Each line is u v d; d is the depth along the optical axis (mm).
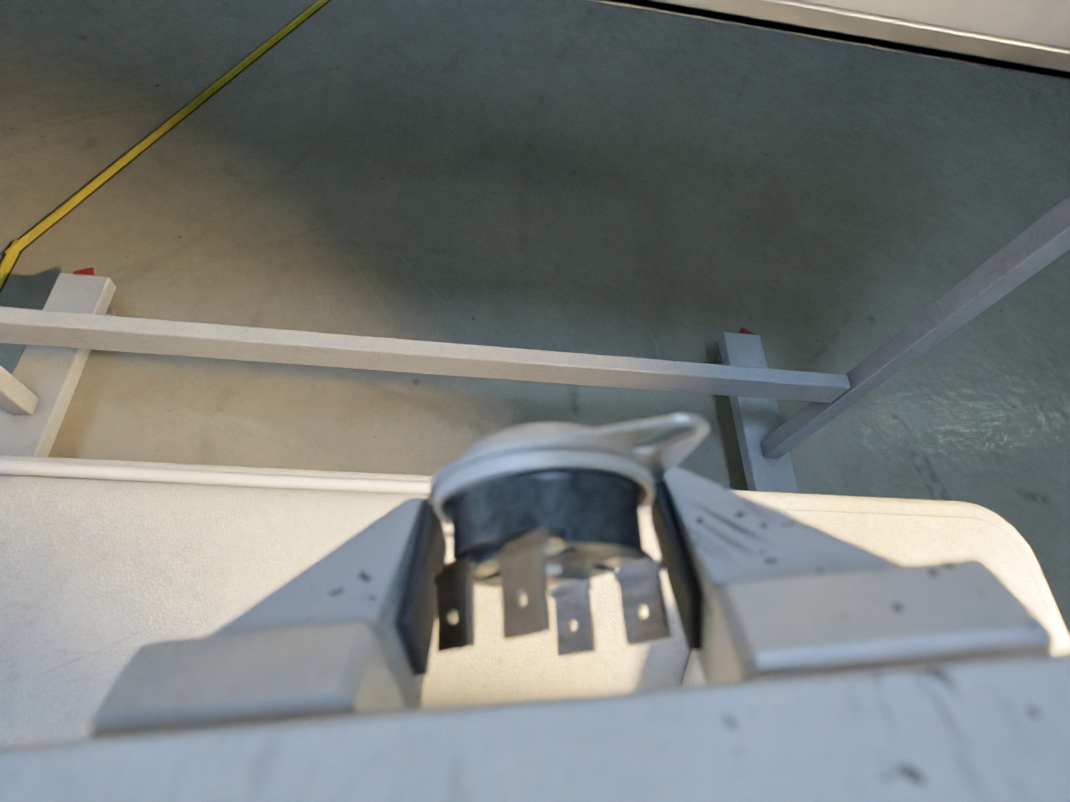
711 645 75
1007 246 632
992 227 1737
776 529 78
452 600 87
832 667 56
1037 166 1931
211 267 1244
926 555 347
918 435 1328
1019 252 618
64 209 1249
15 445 882
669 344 1339
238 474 300
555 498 82
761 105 1848
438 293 1305
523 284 1355
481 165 1521
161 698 62
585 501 82
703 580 75
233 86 1515
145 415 1072
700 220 1552
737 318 1409
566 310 1339
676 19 2012
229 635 69
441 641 86
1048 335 1553
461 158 1521
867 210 1682
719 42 1986
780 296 1466
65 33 1510
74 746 50
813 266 1537
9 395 854
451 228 1402
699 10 416
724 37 2006
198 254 1255
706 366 833
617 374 817
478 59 1732
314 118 1506
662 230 1512
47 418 908
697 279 1449
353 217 1371
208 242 1273
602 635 297
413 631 80
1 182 1263
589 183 1553
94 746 50
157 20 1590
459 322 1277
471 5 1858
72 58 1472
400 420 1146
